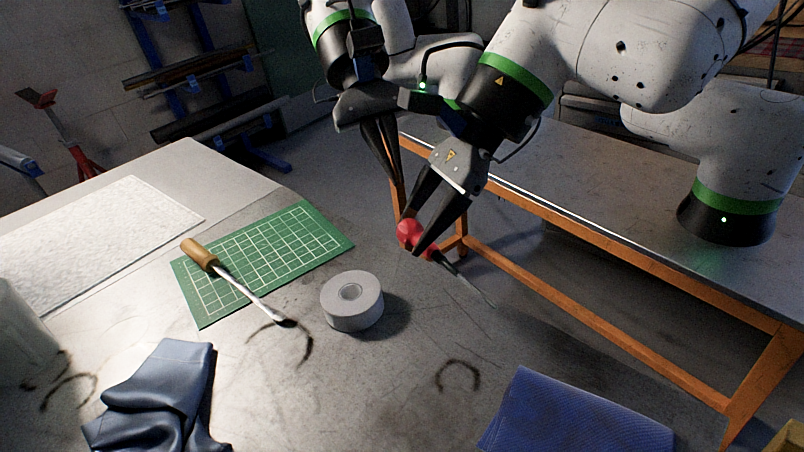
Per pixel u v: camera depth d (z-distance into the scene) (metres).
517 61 0.478
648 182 0.960
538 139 1.173
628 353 1.510
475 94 0.501
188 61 2.544
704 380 1.401
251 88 3.021
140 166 1.196
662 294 1.689
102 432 0.554
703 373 1.420
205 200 1.008
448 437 0.509
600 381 0.539
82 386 0.634
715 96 0.720
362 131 0.608
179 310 0.733
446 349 0.604
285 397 0.577
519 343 0.597
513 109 0.491
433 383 0.566
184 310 0.731
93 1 2.230
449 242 1.881
